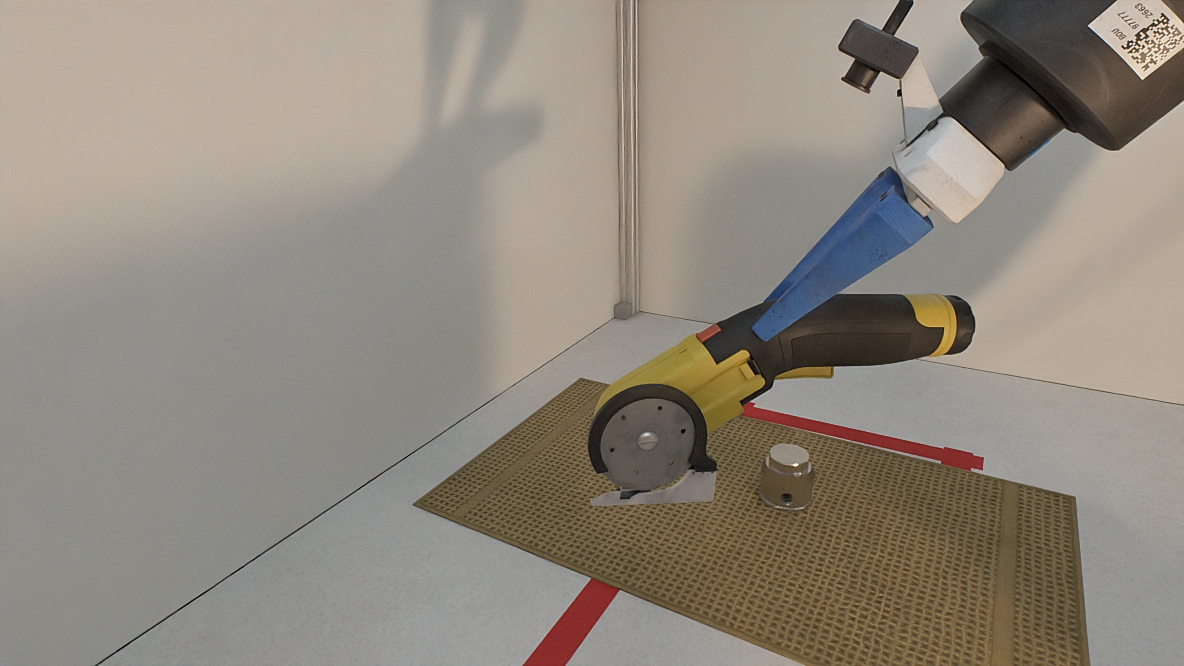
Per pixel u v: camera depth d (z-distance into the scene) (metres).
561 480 0.864
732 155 1.206
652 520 0.784
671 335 1.292
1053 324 1.042
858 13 1.035
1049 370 1.066
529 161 1.055
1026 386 1.060
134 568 0.644
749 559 0.721
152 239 0.607
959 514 0.779
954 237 1.070
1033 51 0.302
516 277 1.078
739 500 0.814
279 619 0.671
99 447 0.600
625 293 1.388
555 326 1.202
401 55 0.808
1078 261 0.999
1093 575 0.692
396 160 0.828
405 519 0.806
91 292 0.574
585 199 1.215
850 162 1.111
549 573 0.714
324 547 0.766
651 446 0.416
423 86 0.845
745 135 1.183
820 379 1.104
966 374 1.104
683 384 0.414
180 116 0.610
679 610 0.659
